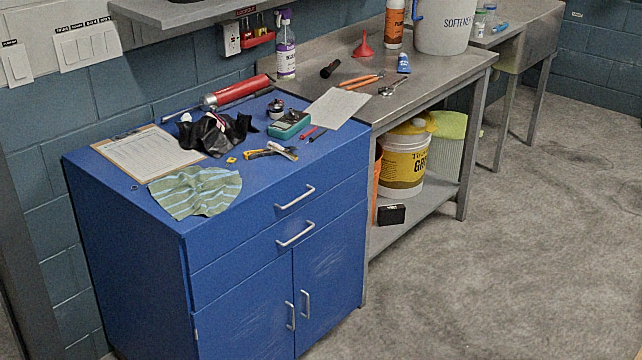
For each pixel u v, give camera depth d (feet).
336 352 7.776
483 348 7.865
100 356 7.640
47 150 6.075
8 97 5.593
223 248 5.519
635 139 12.780
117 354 7.631
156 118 6.846
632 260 9.414
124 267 6.196
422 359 7.697
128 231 5.756
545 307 8.516
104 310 7.179
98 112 6.354
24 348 7.151
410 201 9.555
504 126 11.015
